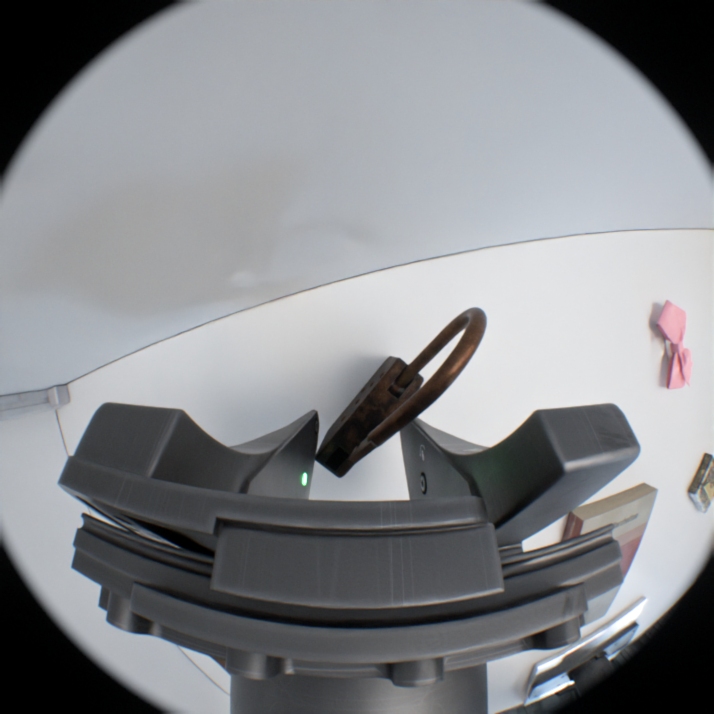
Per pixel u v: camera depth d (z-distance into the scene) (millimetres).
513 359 183
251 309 185
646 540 185
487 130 56
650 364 179
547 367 182
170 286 104
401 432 143
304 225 94
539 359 182
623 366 180
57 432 188
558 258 179
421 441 102
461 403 184
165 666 159
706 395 178
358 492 187
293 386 186
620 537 162
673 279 176
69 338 102
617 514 162
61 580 115
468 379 184
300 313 184
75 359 138
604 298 179
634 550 162
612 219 142
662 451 181
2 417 112
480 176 82
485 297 182
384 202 92
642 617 189
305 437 117
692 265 173
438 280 182
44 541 120
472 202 103
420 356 121
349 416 131
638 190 90
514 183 89
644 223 154
